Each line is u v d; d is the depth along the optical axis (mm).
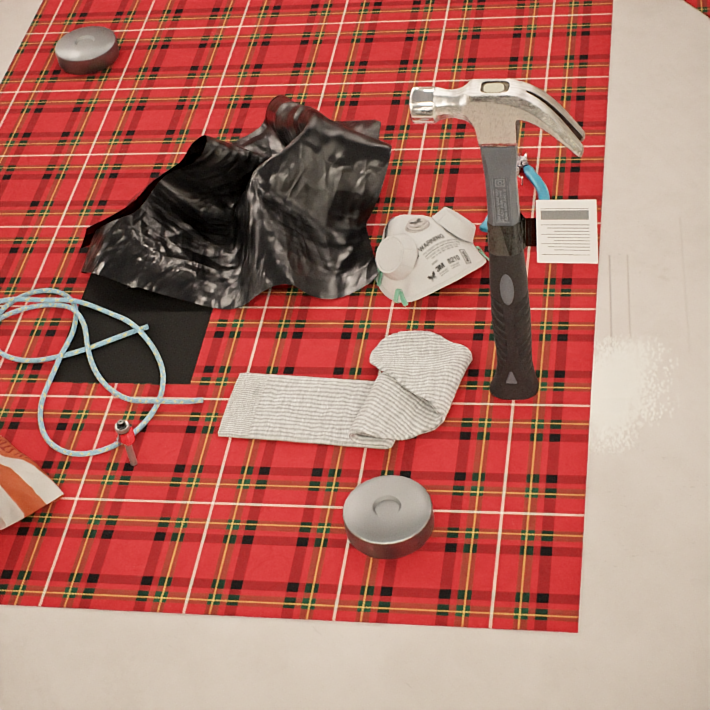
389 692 1232
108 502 1416
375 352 1493
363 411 1421
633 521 1317
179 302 1595
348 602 1298
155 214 1640
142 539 1379
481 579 1295
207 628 1302
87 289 1630
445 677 1235
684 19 1827
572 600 1268
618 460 1367
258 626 1296
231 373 1512
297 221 1606
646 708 1190
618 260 1549
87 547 1382
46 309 1619
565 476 1361
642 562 1286
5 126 1868
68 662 1298
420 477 1384
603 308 1504
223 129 1800
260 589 1321
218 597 1321
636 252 1554
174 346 1549
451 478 1378
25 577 1367
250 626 1297
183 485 1417
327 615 1292
